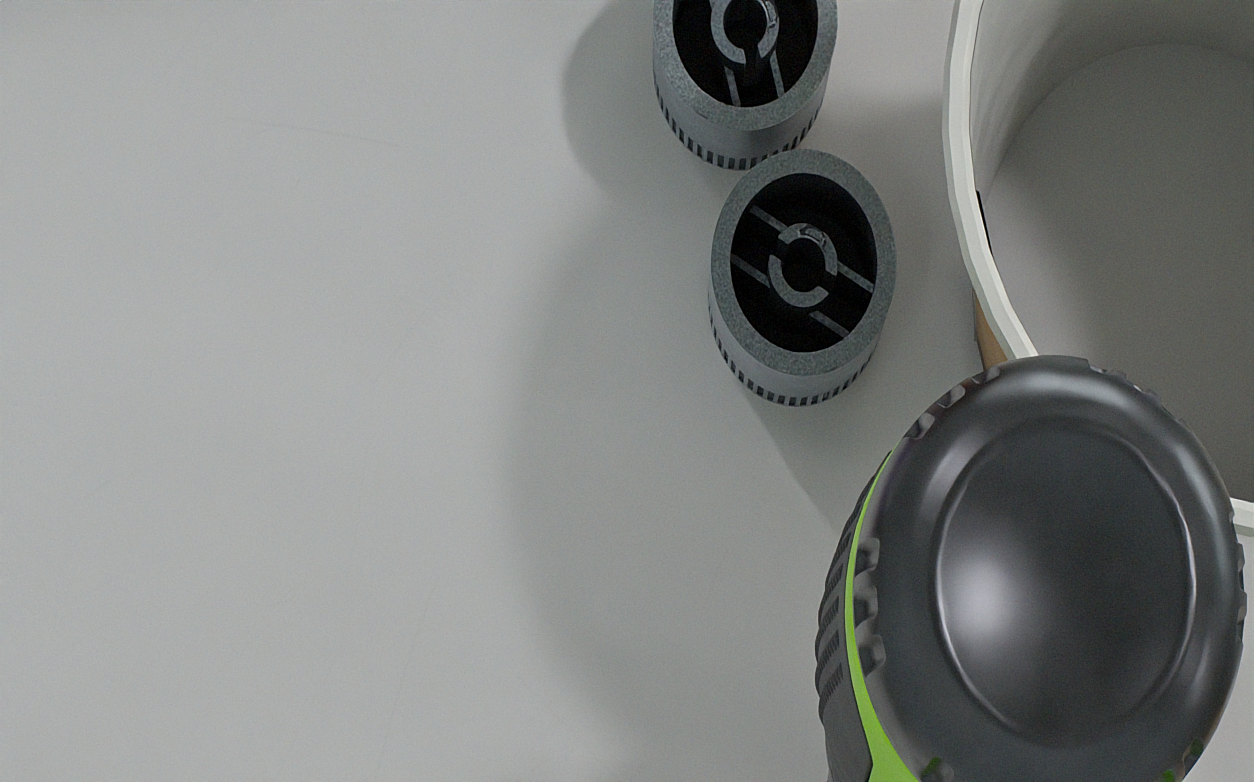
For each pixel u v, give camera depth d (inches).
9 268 20.52
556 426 20.41
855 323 20.39
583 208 20.58
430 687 20.22
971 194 16.92
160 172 20.59
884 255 19.68
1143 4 19.95
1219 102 20.46
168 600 20.28
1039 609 13.21
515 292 20.51
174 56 20.68
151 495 20.35
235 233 20.55
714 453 20.40
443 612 20.28
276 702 20.21
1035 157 20.41
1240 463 20.19
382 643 20.25
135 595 20.28
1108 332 20.28
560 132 20.63
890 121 20.65
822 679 14.98
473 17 20.72
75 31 20.70
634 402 20.43
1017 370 13.42
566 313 20.50
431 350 20.47
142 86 20.66
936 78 20.68
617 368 20.46
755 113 19.78
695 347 20.48
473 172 20.60
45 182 20.58
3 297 20.50
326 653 20.24
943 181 20.61
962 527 13.24
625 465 20.39
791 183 19.94
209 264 20.53
